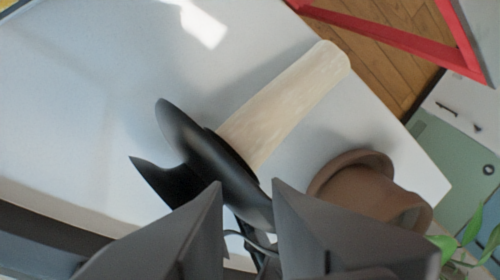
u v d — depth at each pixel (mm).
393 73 1379
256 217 172
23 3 159
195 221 73
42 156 227
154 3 203
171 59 229
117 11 196
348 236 58
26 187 234
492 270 871
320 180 331
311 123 310
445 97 1331
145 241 61
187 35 224
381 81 1377
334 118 317
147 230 67
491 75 335
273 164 320
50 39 187
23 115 205
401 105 1511
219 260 97
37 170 231
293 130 306
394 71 1375
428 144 1311
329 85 238
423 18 1276
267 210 160
